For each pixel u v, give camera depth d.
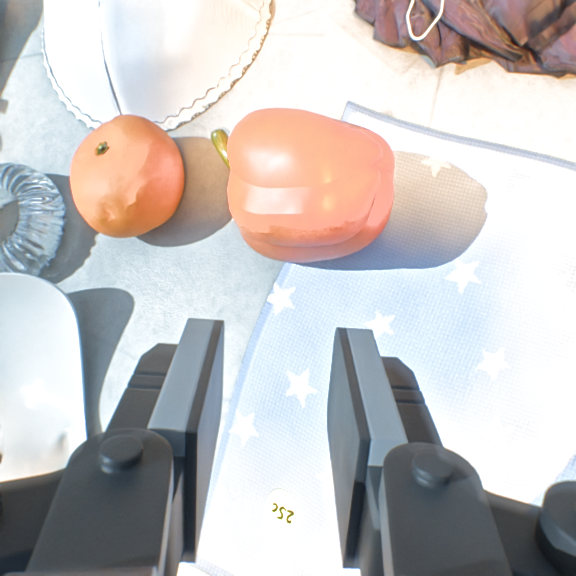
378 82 0.342
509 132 0.319
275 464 0.308
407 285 0.312
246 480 0.309
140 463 0.066
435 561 0.057
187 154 0.361
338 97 0.346
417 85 0.337
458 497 0.066
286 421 0.311
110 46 0.339
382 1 0.331
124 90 0.352
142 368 0.095
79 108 0.379
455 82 0.332
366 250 0.322
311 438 0.307
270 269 0.333
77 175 0.322
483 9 0.314
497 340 0.296
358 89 0.344
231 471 0.312
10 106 0.400
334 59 0.352
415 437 0.084
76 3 0.347
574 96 0.315
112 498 0.061
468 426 0.291
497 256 0.305
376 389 0.088
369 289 0.317
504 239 0.306
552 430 0.282
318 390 0.311
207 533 0.308
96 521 0.058
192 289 0.341
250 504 0.306
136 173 0.310
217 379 0.101
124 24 0.338
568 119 0.313
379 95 0.341
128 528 0.057
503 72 0.327
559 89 0.318
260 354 0.322
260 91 0.359
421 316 0.307
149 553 0.055
